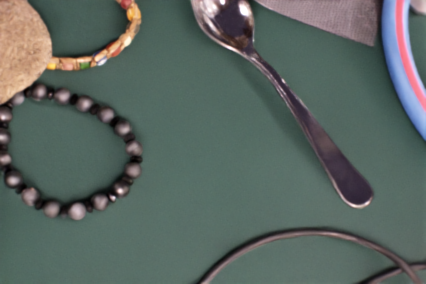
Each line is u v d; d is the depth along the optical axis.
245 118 0.441
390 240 0.427
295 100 0.441
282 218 0.423
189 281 0.404
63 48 0.442
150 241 0.409
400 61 0.452
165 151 0.428
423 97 0.446
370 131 0.449
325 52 0.464
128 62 0.444
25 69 0.418
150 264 0.405
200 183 0.424
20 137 0.420
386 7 0.465
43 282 0.394
